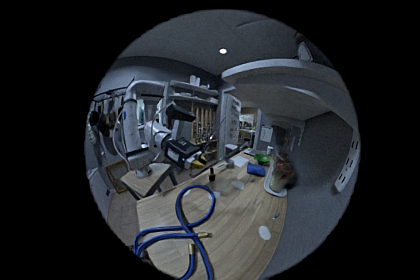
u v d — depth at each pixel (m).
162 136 0.184
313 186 0.089
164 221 0.120
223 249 0.076
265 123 1.185
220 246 0.085
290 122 0.311
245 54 0.649
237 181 0.375
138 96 0.164
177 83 0.905
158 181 0.335
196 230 0.128
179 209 0.188
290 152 0.478
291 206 0.150
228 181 0.374
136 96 0.144
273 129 1.109
